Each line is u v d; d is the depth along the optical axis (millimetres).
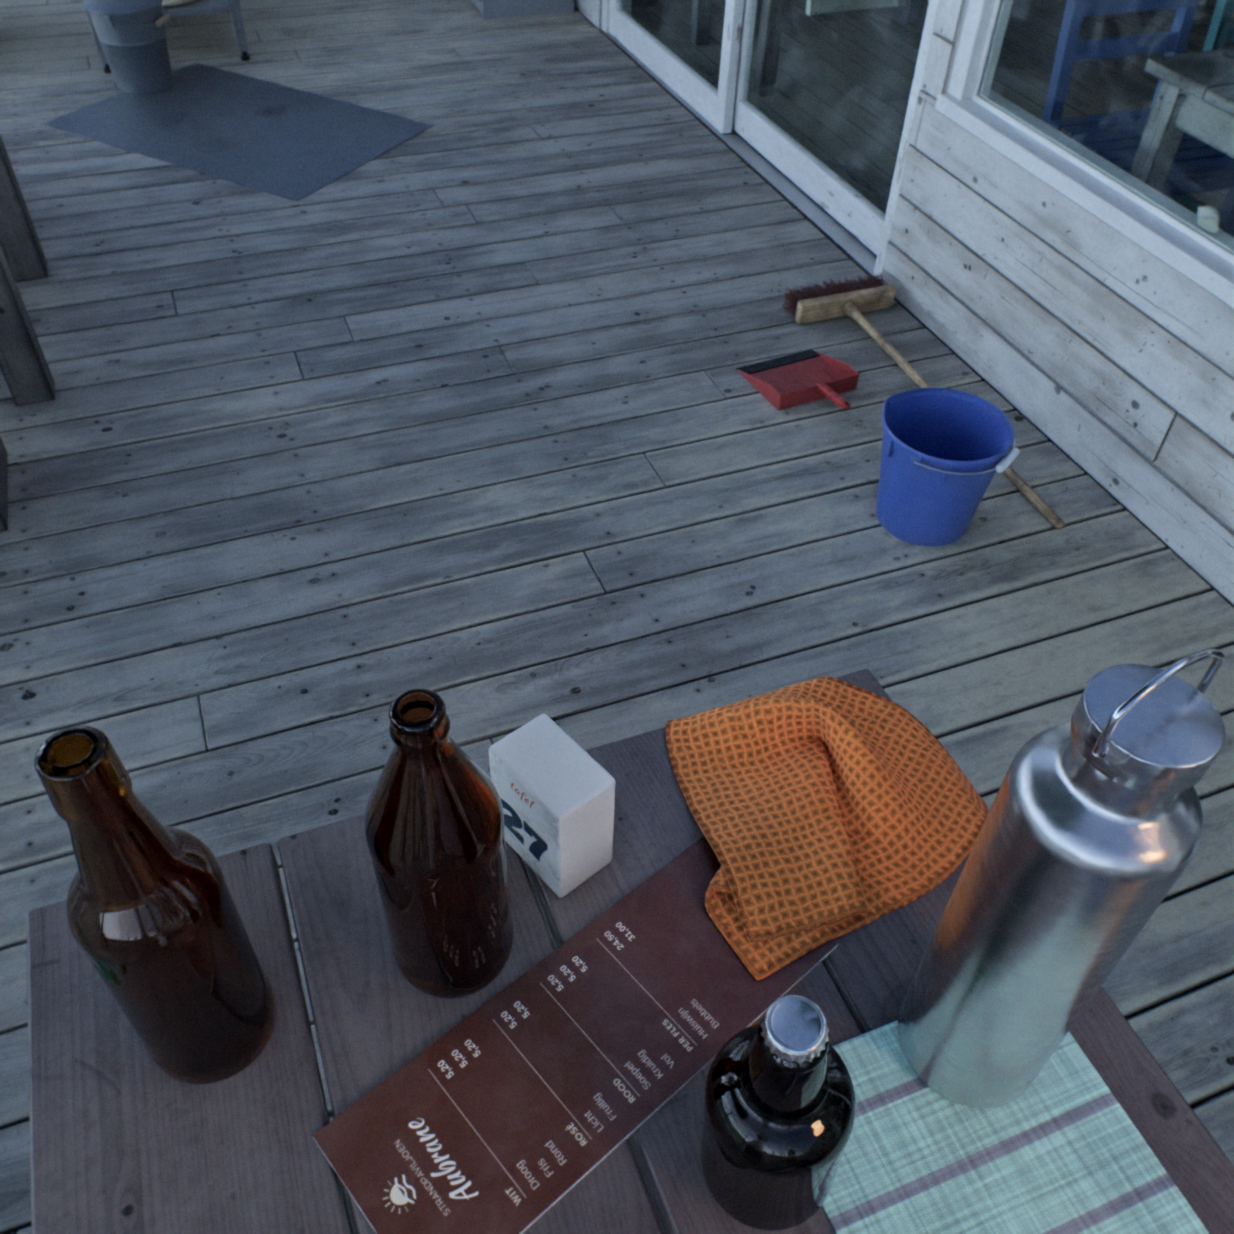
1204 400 2324
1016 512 2584
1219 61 2604
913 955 680
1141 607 2368
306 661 2174
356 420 2754
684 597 2341
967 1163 592
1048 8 5362
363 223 3509
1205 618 2351
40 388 2735
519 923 686
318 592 2313
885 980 668
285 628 2236
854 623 2303
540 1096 608
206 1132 592
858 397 2905
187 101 4159
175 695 2100
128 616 2244
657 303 3217
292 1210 566
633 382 2921
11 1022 1640
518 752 669
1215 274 2209
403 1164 580
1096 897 456
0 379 2825
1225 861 1917
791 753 783
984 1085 589
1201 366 2310
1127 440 2555
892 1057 632
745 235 3544
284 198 3615
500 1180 576
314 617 2261
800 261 3431
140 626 2225
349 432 2718
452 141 3990
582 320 3134
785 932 678
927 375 2992
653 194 3735
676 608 2316
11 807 1908
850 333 3135
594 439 2732
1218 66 2579
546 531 2478
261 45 4620
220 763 1991
